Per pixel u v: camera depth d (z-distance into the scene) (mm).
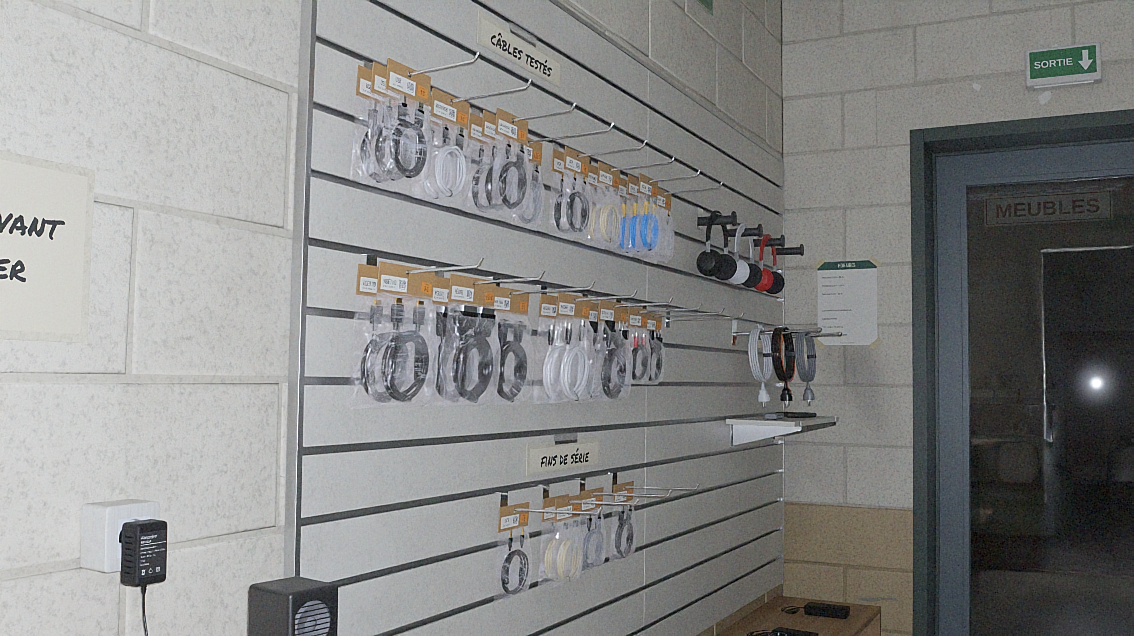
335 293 1471
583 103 2191
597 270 2236
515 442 1912
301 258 1409
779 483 3455
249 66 1355
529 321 1968
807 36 3623
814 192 3576
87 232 1122
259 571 1354
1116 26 3132
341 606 1467
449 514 1715
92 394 1131
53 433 1085
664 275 2577
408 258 1649
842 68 3554
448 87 1737
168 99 1233
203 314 1279
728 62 3129
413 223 1642
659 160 2563
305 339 1410
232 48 1327
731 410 3020
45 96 1083
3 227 1031
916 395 3357
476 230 1807
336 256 1474
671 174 2633
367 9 1545
